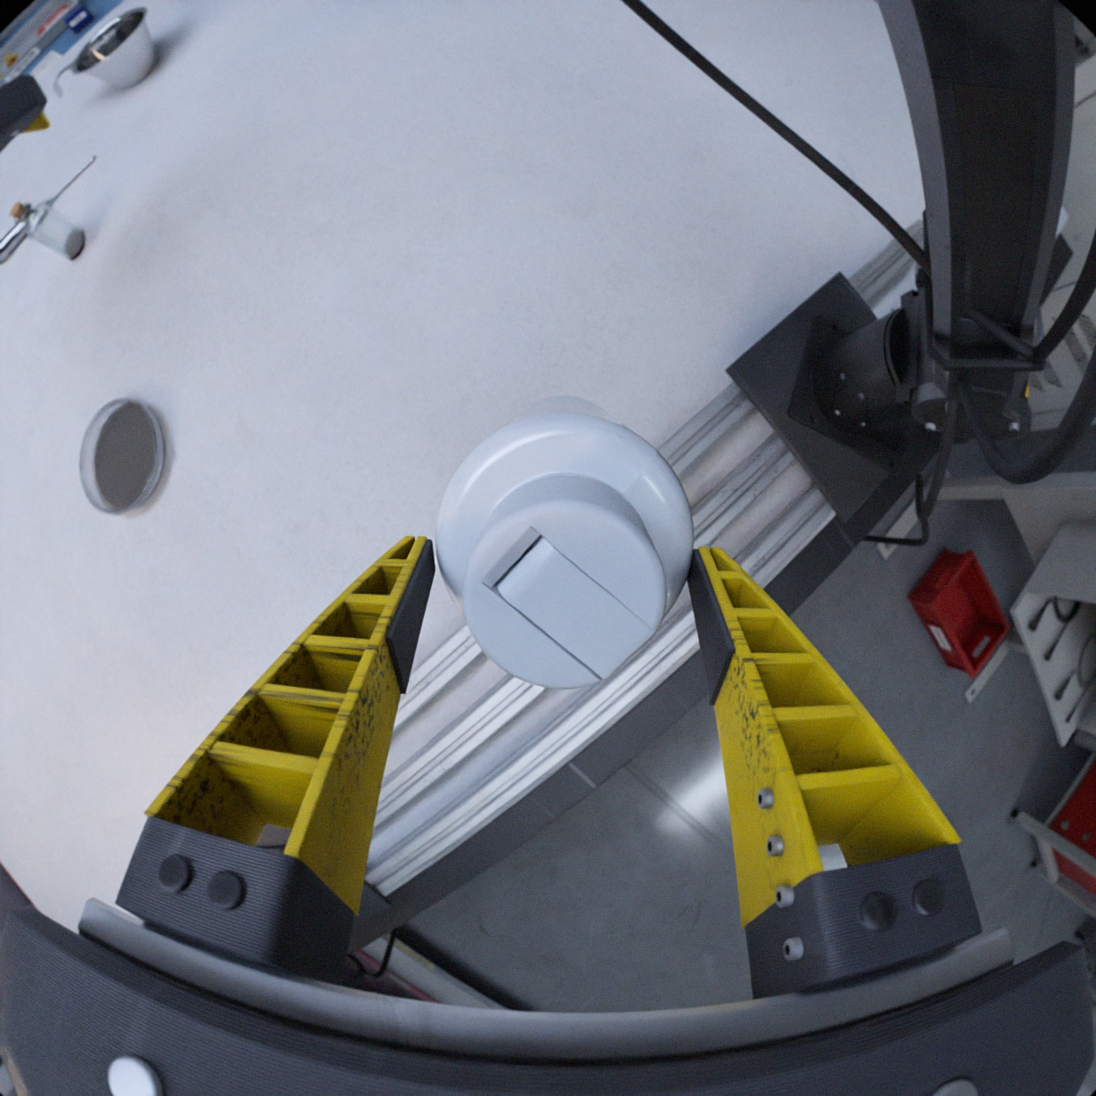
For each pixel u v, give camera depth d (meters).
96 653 0.338
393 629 0.079
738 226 0.324
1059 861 1.172
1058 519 0.774
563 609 0.077
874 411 0.259
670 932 1.307
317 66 0.297
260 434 0.329
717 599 0.088
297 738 0.071
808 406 0.307
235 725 0.061
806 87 0.310
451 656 0.329
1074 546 0.699
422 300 0.324
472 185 0.317
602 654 0.080
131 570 0.333
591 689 0.344
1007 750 1.302
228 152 0.304
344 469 0.333
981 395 0.160
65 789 0.348
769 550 0.326
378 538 0.338
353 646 0.075
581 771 0.359
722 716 0.080
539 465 0.093
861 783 0.054
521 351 0.329
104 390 0.319
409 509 0.337
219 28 0.282
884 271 0.310
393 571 0.094
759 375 0.309
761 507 0.343
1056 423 0.911
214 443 0.328
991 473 1.213
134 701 0.343
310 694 0.066
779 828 0.054
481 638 0.078
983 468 1.211
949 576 1.125
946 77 0.051
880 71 0.307
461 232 0.320
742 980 1.342
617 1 0.298
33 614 0.333
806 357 0.305
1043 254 0.087
